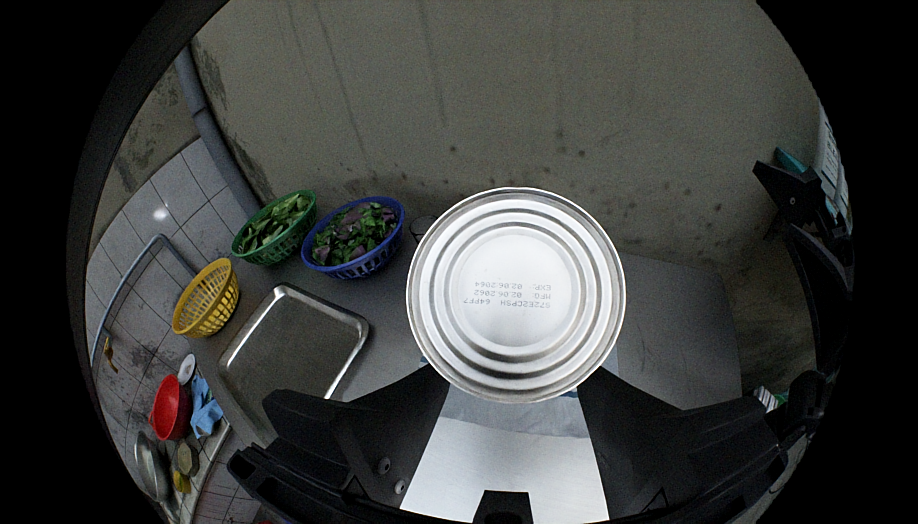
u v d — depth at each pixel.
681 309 0.316
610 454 0.061
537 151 0.384
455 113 0.390
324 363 0.356
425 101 0.392
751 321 0.364
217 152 0.715
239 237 0.560
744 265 0.308
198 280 0.479
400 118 0.436
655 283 0.361
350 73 0.390
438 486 0.222
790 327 0.279
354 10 0.284
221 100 0.571
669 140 0.268
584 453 0.221
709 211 0.298
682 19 0.135
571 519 0.168
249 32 0.338
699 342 0.270
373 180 0.595
